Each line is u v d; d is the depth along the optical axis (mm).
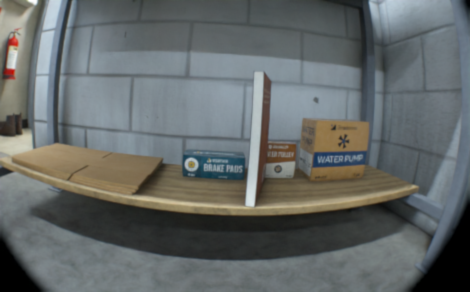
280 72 841
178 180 595
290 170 656
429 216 473
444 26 460
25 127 1844
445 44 468
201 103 835
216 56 833
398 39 740
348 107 853
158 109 830
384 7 809
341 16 845
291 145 655
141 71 827
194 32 829
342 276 401
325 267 454
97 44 819
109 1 816
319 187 568
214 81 835
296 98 844
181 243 582
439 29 489
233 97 837
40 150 578
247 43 835
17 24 1528
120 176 508
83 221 583
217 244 594
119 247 503
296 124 846
